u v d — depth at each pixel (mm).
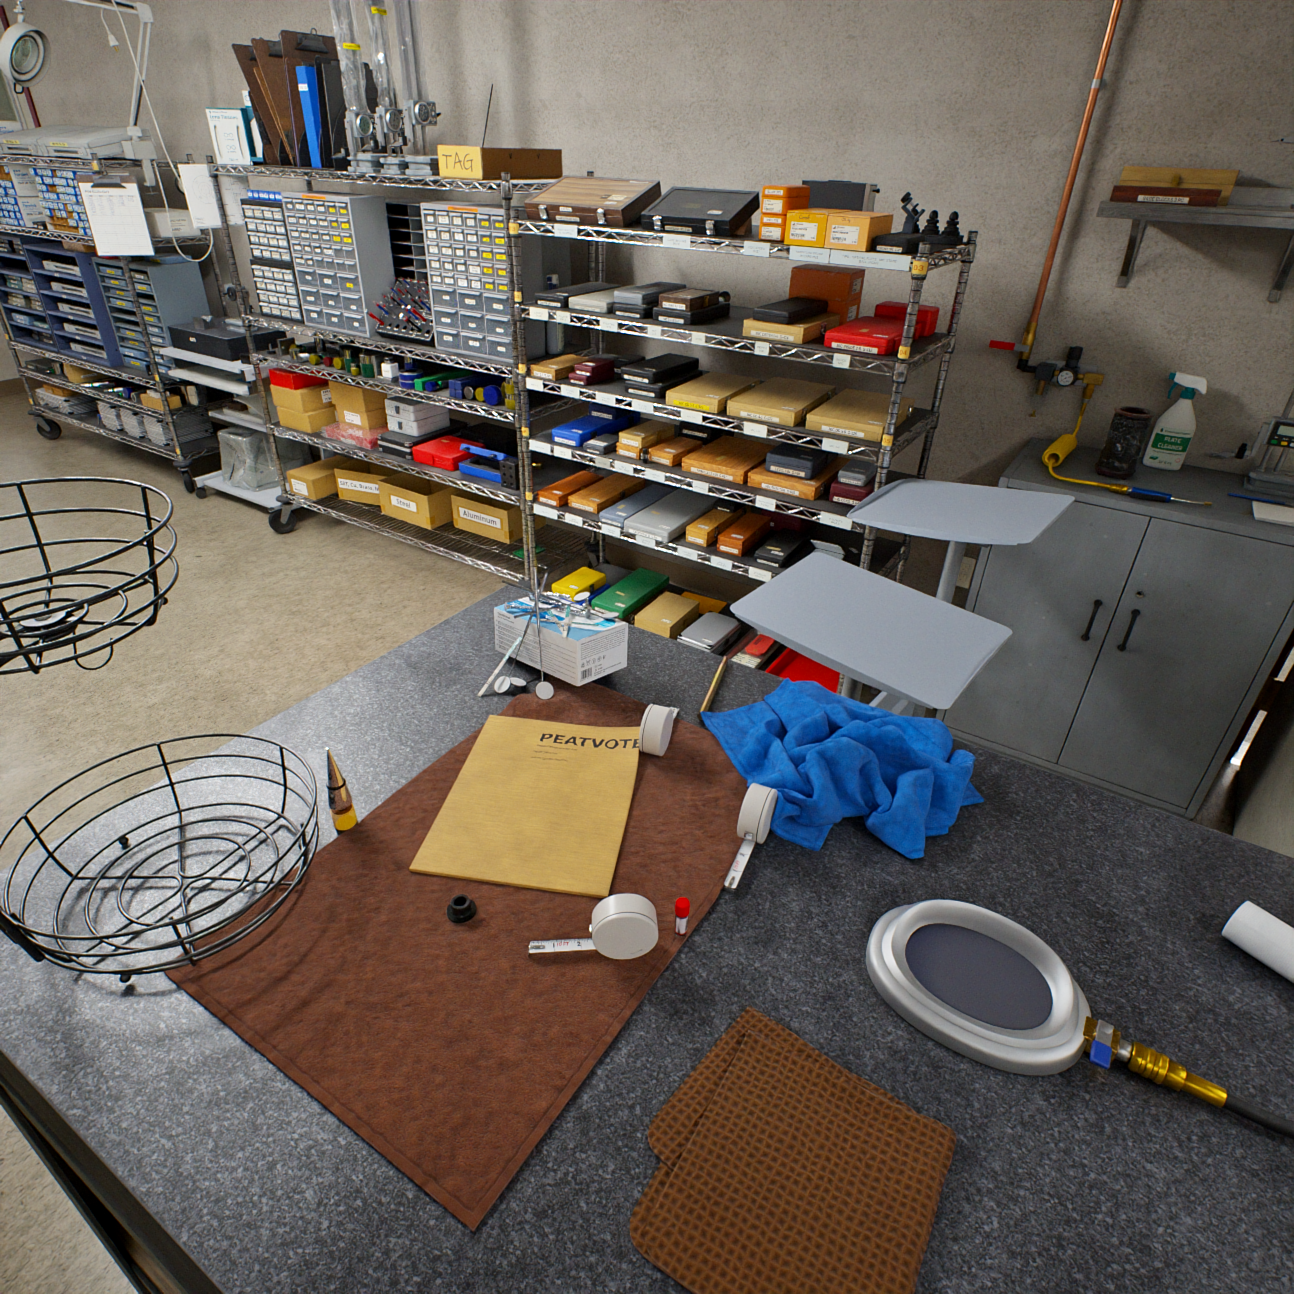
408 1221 589
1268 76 1902
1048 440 2479
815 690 1139
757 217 2677
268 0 3367
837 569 1740
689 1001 747
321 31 3291
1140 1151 645
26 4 4215
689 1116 653
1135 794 2373
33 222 4016
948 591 1962
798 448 2362
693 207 2109
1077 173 2173
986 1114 666
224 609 3251
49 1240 1395
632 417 2795
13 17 4319
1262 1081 697
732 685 1187
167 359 3865
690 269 2882
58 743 2518
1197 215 1888
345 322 3099
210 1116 648
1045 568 2231
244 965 761
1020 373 2457
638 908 756
